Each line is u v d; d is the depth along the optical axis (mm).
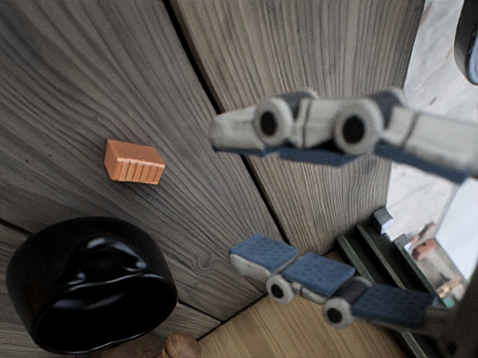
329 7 183
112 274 199
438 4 1286
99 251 197
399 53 230
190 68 170
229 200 274
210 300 417
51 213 200
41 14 140
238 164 244
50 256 187
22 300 192
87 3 142
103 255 198
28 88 151
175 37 158
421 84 1532
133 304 287
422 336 434
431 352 430
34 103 154
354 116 93
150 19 150
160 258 231
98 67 153
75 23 143
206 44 164
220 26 162
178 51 161
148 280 282
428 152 88
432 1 1262
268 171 266
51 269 185
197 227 283
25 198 184
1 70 146
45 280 185
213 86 182
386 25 210
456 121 88
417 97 1591
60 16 142
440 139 89
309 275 147
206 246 314
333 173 313
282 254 159
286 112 106
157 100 174
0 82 148
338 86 225
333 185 331
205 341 511
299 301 480
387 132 94
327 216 381
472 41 205
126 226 214
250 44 174
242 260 161
